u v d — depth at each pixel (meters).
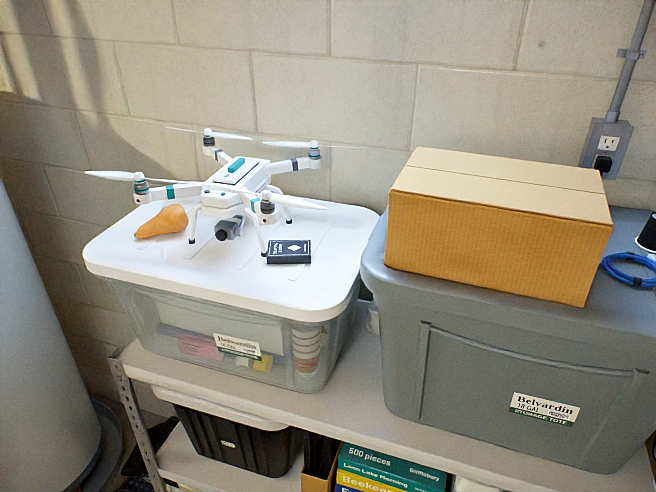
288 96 1.162
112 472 1.877
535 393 0.848
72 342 2.080
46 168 1.567
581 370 0.772
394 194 0.741
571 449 0.904
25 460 1.579
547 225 0.683
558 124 0.999
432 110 1.068
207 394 1.107
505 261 0.736
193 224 1.040
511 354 0.803
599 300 0.747
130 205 1.530
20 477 1.597
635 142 0.970
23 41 1.332
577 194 0.726
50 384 1.578
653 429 0.817
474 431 0.970
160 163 1.400
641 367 0.732
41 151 1.534
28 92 1.422
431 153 0.863
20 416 1.506
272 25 1.085
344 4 1.013
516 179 0.771
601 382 0.783
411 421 1.029
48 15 1.262
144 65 1.247
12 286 1.383
